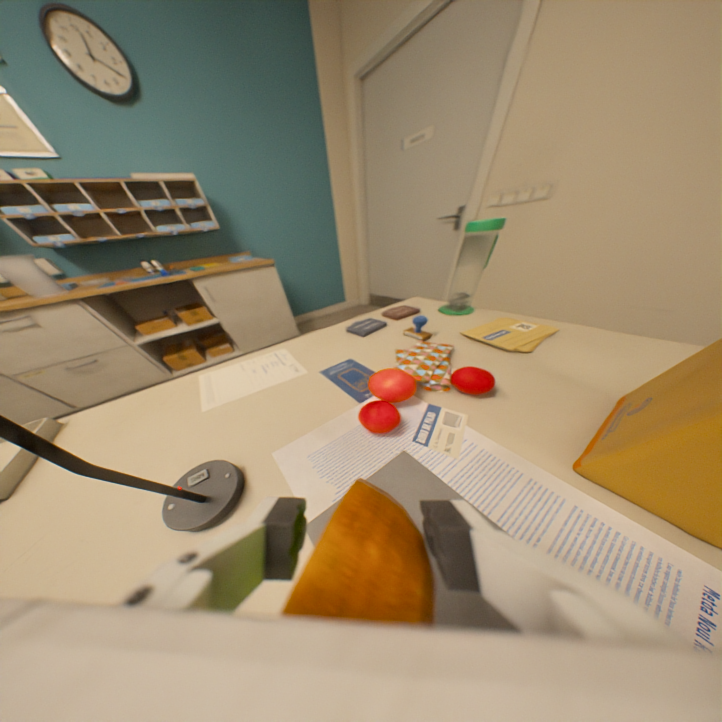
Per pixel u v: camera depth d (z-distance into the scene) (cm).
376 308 251.1
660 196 80.2
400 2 103.0
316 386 38.3
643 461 16.2
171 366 151.8
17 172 92.0
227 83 116.4
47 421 35.1
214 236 152.5
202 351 175.7
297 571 17.5
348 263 227.6
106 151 108.5
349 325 60.7
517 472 22.1
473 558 5.3
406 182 150.4
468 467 23.1
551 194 100.0
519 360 38.2
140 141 112.3
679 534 16.9
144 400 40.6
